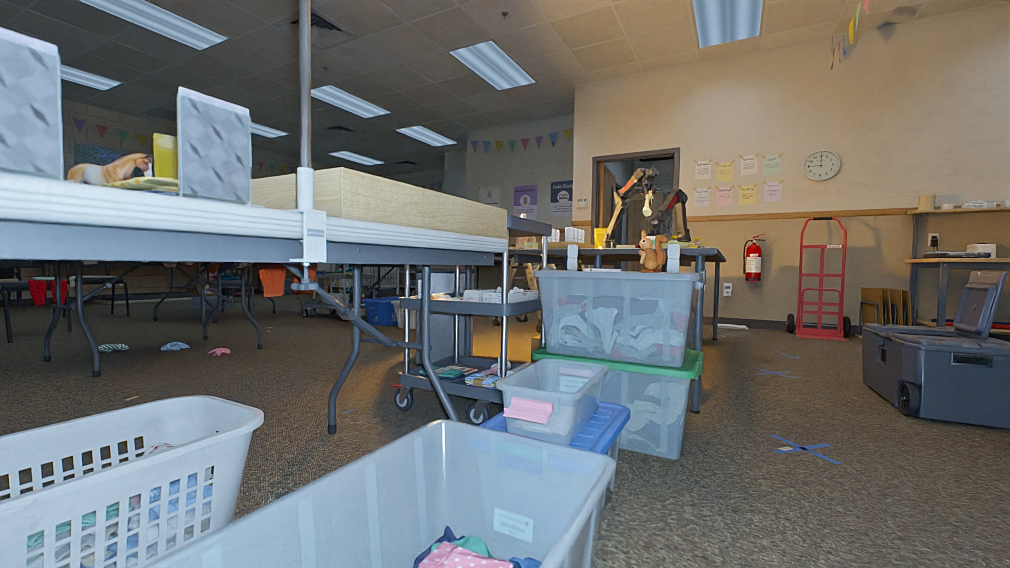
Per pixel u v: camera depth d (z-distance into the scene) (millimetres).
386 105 6376
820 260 4202
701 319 1905
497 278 7387
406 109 6530
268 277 1499
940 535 1062
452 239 1160
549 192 6886
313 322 4724
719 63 4807
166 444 1077
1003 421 1756
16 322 4425
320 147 8734
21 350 3070
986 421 1778
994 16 3778
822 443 1615
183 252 634
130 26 4314
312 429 1684
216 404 1180
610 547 999
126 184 682
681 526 1084
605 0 3795
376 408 1939
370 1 3854
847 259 4316
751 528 1080
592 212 5534
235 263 2645
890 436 1692
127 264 2474
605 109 5428
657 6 3870
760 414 1928
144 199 554
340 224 829
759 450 1545
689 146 4978
